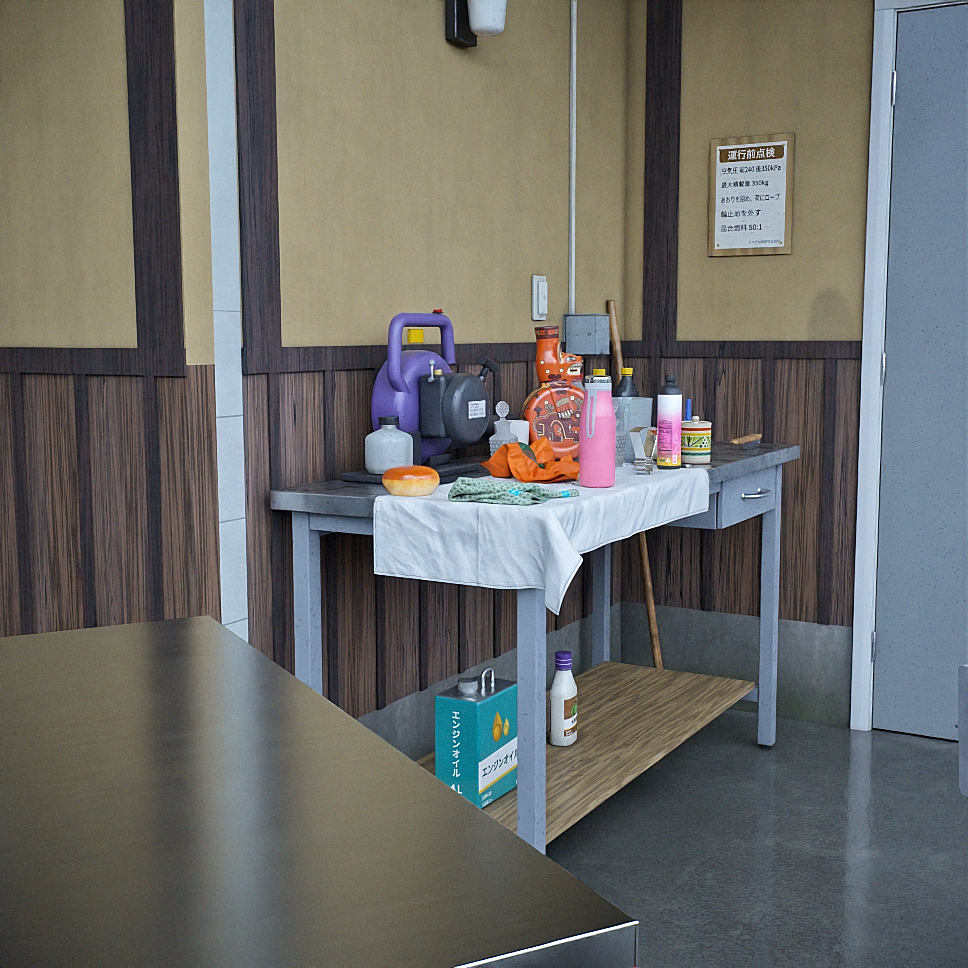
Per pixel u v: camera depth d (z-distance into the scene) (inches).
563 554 85.83
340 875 24.75
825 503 147.05
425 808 28.19
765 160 146.39
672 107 151.34
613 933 22.61
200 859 25.53
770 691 139.73
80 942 22.12
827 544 147.43
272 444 100.31
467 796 103.08
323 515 98.78
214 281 93.92
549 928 22.55
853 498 145.63
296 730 33.71
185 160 90.68
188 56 90.39
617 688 138.03
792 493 149.10
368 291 110.66
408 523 92.86
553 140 138.67
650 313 155.37
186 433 92.59
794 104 144.43
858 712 147.34
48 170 96.77
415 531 92.62
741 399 151.01
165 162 90.60
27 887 24.31
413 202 115.90
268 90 97.57
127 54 91.31
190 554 93.61
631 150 154.70
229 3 93.70
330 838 26.55
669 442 112.36
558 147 139.78
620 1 151.26
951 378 139.10
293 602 104.12
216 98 93.05
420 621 120.61
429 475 94.80
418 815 27.79
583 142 144.99
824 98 142.71
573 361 120.87
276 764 31.08
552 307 140.73
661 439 112.66
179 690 37.50
